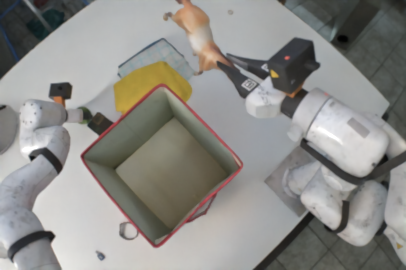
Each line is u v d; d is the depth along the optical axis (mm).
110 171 653
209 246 729
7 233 292
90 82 877
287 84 288
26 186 411
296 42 292
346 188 346
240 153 810
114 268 702
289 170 781
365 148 265
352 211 458
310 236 1518
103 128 764
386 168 334
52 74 889
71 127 828
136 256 716
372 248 1481
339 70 904
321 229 1530
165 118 744
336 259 1469
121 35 936
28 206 400
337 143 290
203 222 749
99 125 766
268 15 970
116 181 626
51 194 761
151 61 856
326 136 299
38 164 438
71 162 794
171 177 754
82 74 887
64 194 763
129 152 721
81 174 784
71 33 945
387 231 445
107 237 729
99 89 869
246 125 836
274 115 370
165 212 725
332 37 1903
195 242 732
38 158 442
